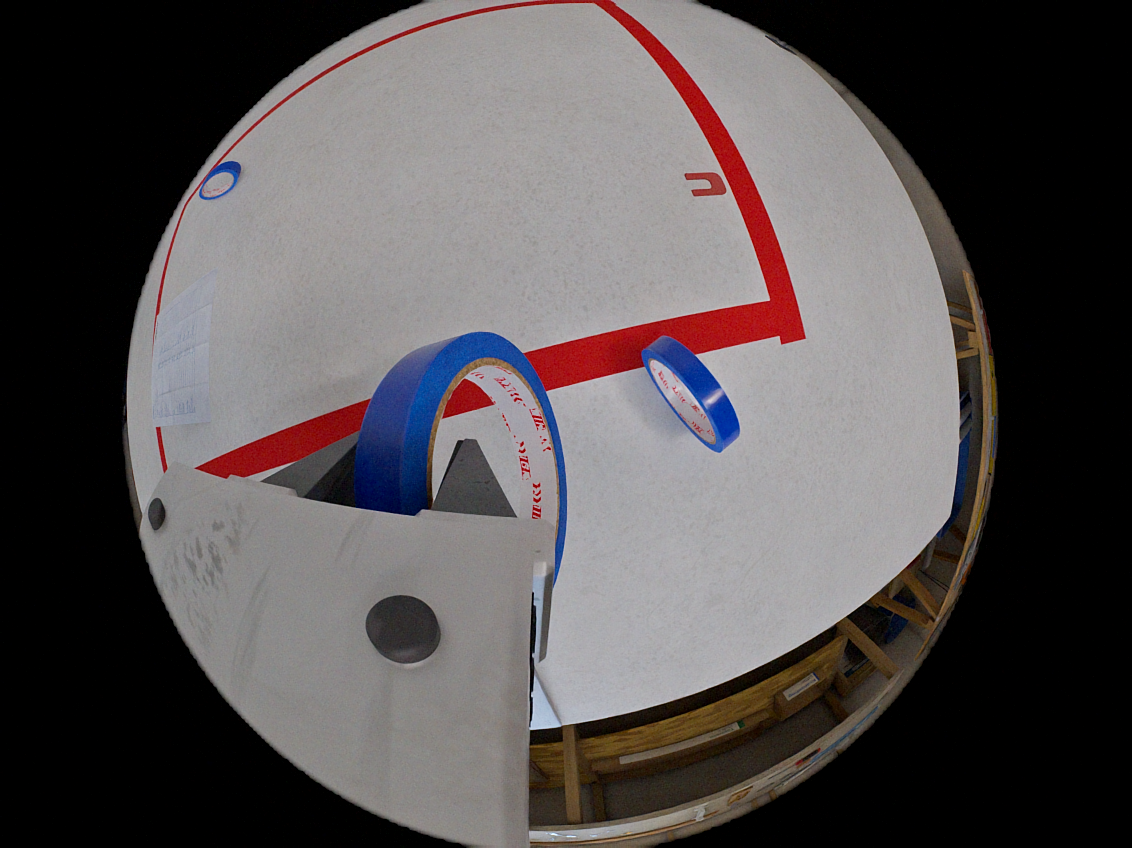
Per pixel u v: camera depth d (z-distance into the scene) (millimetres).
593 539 346
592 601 354
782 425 338
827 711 958
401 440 78
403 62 272
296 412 325
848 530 357
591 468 338
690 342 327
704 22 257
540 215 311
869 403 339
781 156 303
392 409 84
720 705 1038
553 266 317
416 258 312
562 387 329
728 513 347
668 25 266
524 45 277
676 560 351
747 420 337
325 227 304
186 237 280
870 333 329
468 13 254
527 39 275
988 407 341
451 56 276
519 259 316
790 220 313
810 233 315
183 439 323
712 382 234
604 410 332
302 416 326
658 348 260
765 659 376
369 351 321
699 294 322
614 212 312
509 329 323
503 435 333
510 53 280
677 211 312
